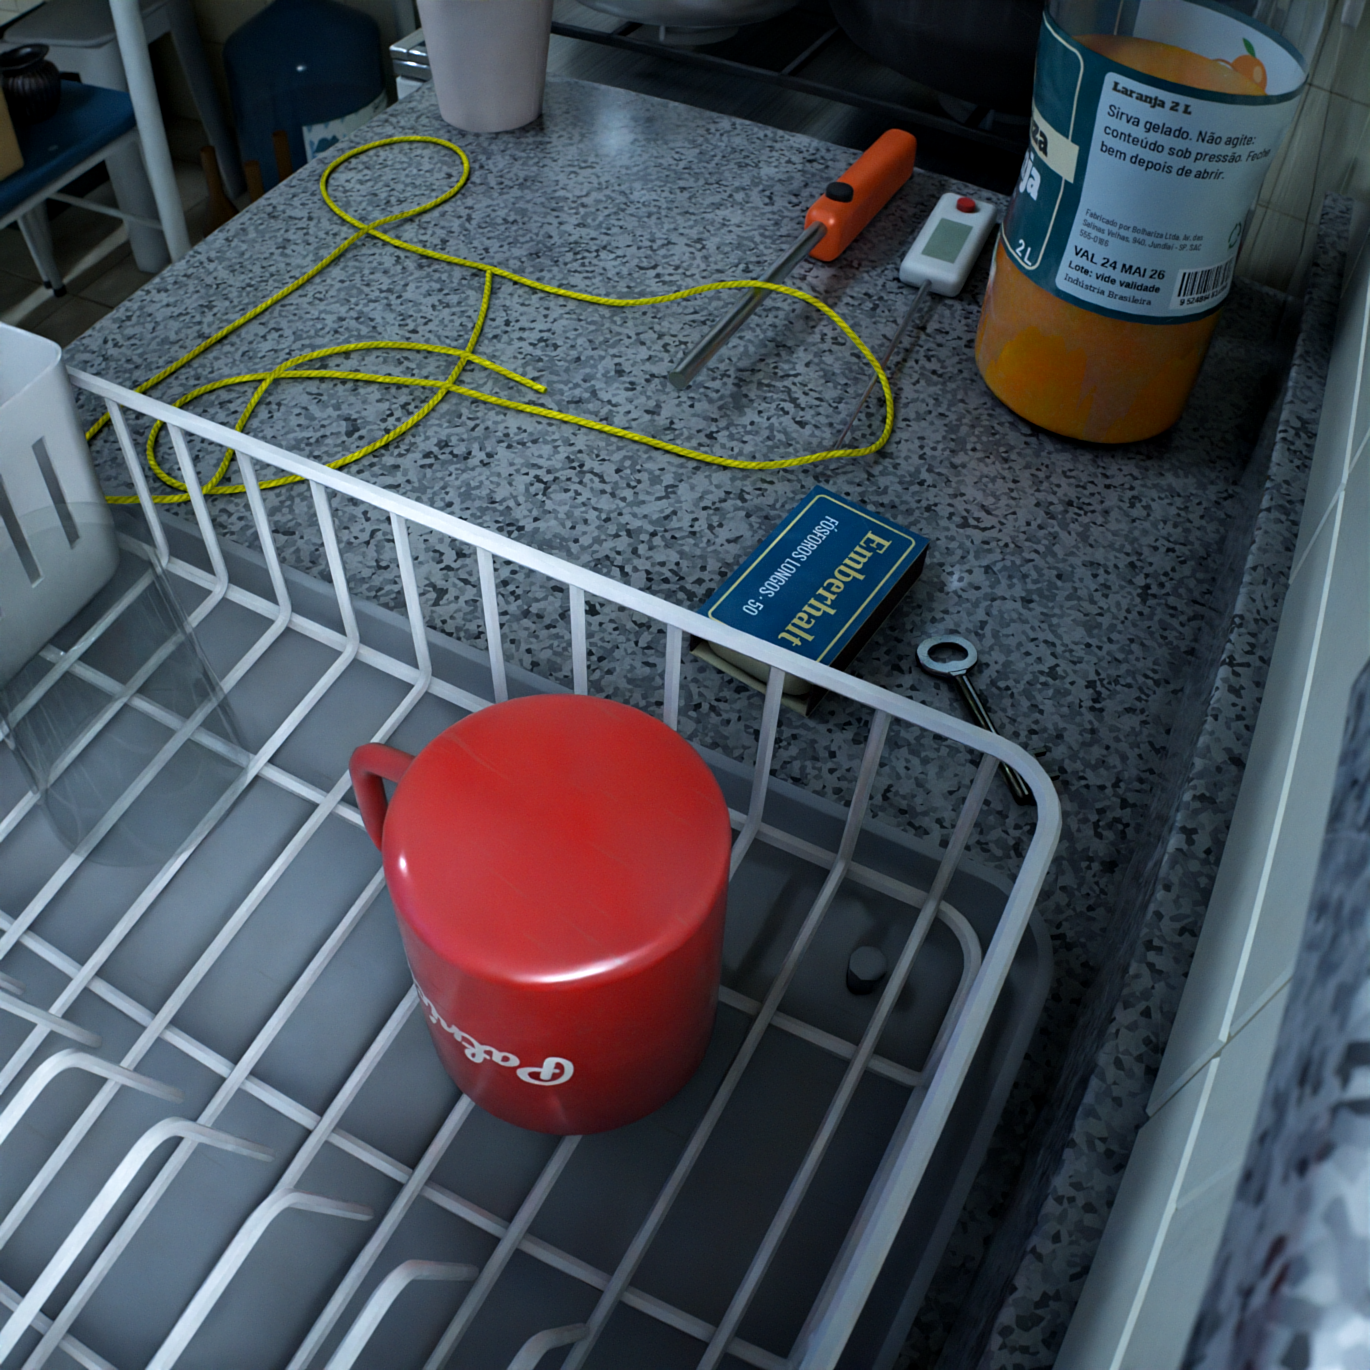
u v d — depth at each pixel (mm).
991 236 656
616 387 560
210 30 2262
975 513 519
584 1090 304
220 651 455
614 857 276
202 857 400
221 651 455
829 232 612
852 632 450
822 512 487
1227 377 590
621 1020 278
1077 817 428
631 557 496
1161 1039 304
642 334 585
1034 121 474
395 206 653
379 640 456
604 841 278
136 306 594
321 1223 328
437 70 681
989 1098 348
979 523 516
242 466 384
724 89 793
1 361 399
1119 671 470
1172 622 487
